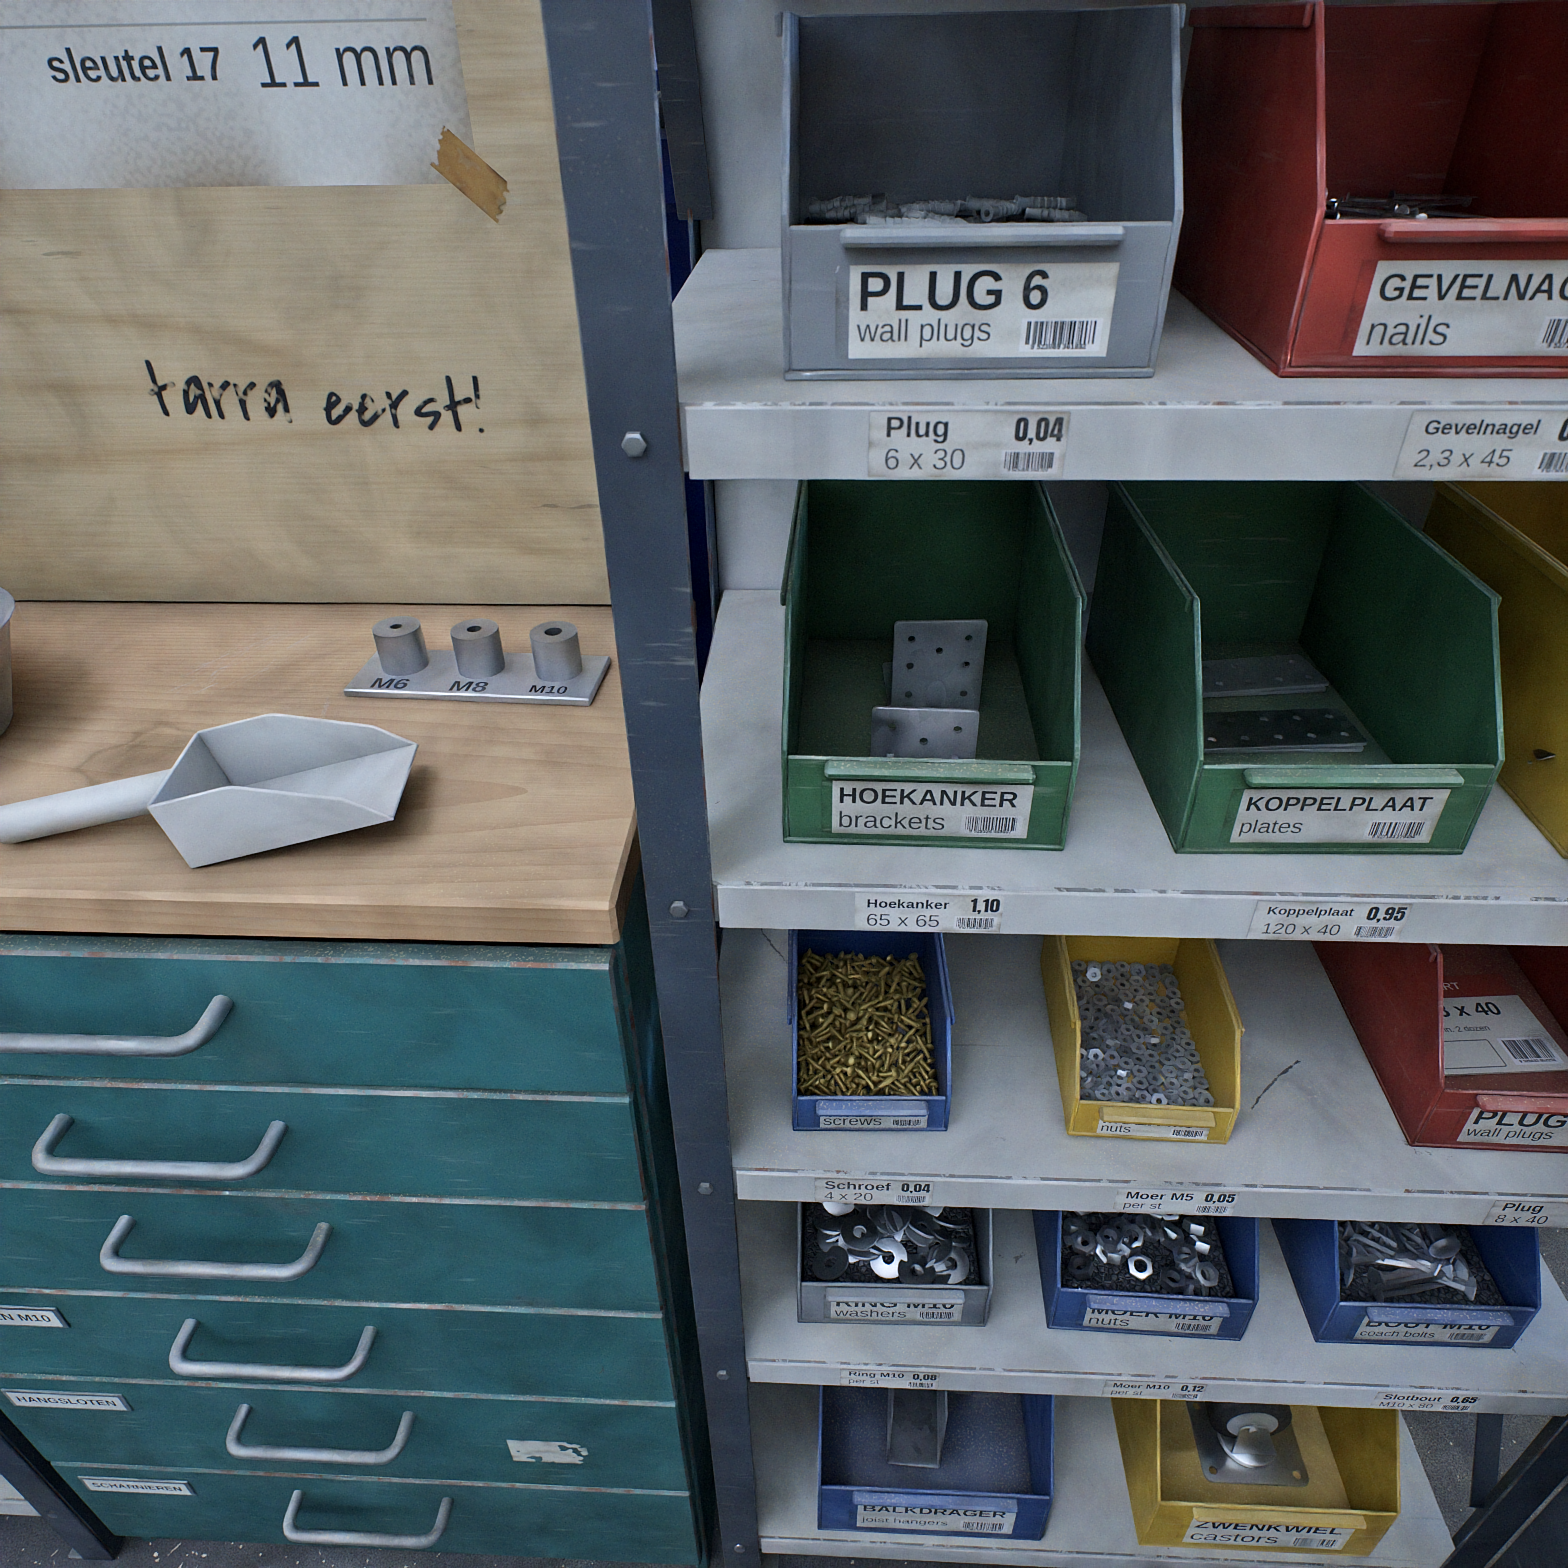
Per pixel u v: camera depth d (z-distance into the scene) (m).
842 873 0.552
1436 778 0.517
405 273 0.700
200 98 0.649
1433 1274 0.830
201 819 0.560
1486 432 0.399
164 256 0.701
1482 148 0.541
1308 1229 0.839
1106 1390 0.817
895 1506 0.953
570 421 0.750
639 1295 0.770
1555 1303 0.849
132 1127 0.684
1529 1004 0.783
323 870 0.576
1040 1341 0.831
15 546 0.826
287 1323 0.817
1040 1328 0.839
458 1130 0.670
